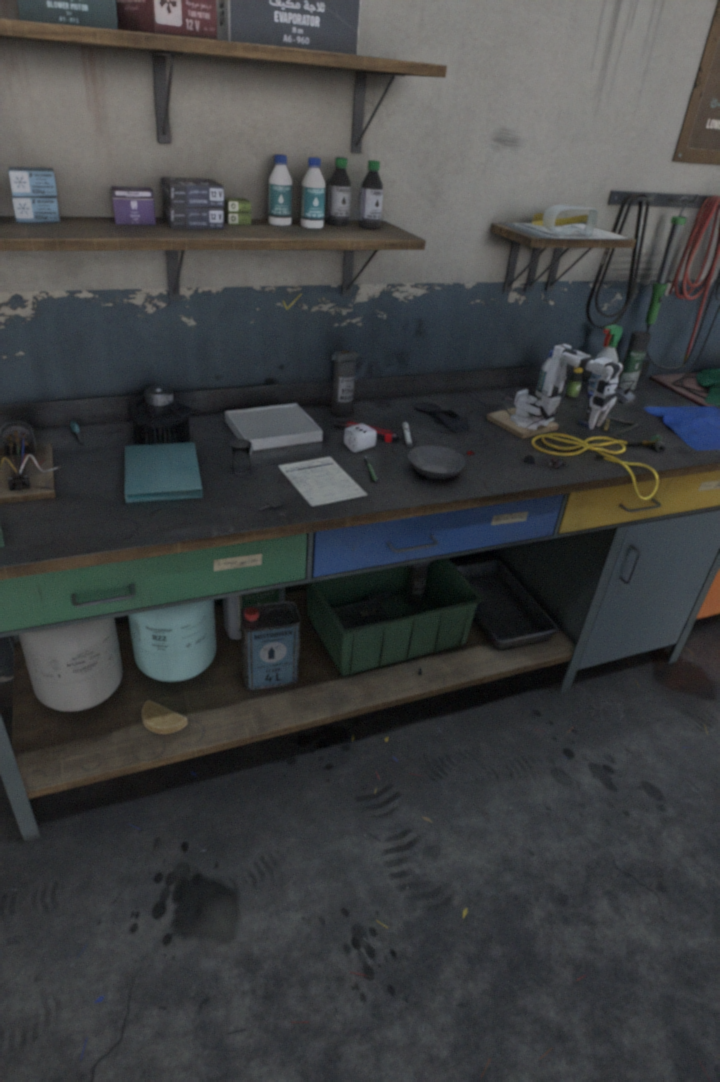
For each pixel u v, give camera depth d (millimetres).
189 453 1694
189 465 1644
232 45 1301
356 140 1712
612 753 2178
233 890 1718
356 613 2283
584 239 1874
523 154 1903
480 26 1681
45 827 1817
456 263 2009
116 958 1563
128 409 1864
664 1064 1468
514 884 1788
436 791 2010
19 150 1473
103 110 1491
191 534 1444
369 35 1603
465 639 2258
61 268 1630
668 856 1889
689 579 2291
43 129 1469
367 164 1762
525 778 2073
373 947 1629
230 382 1949
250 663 1971
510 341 2233
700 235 2198
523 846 1882
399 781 2029
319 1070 1414
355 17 1466
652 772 2127
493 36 1705
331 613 2047
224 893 1708
